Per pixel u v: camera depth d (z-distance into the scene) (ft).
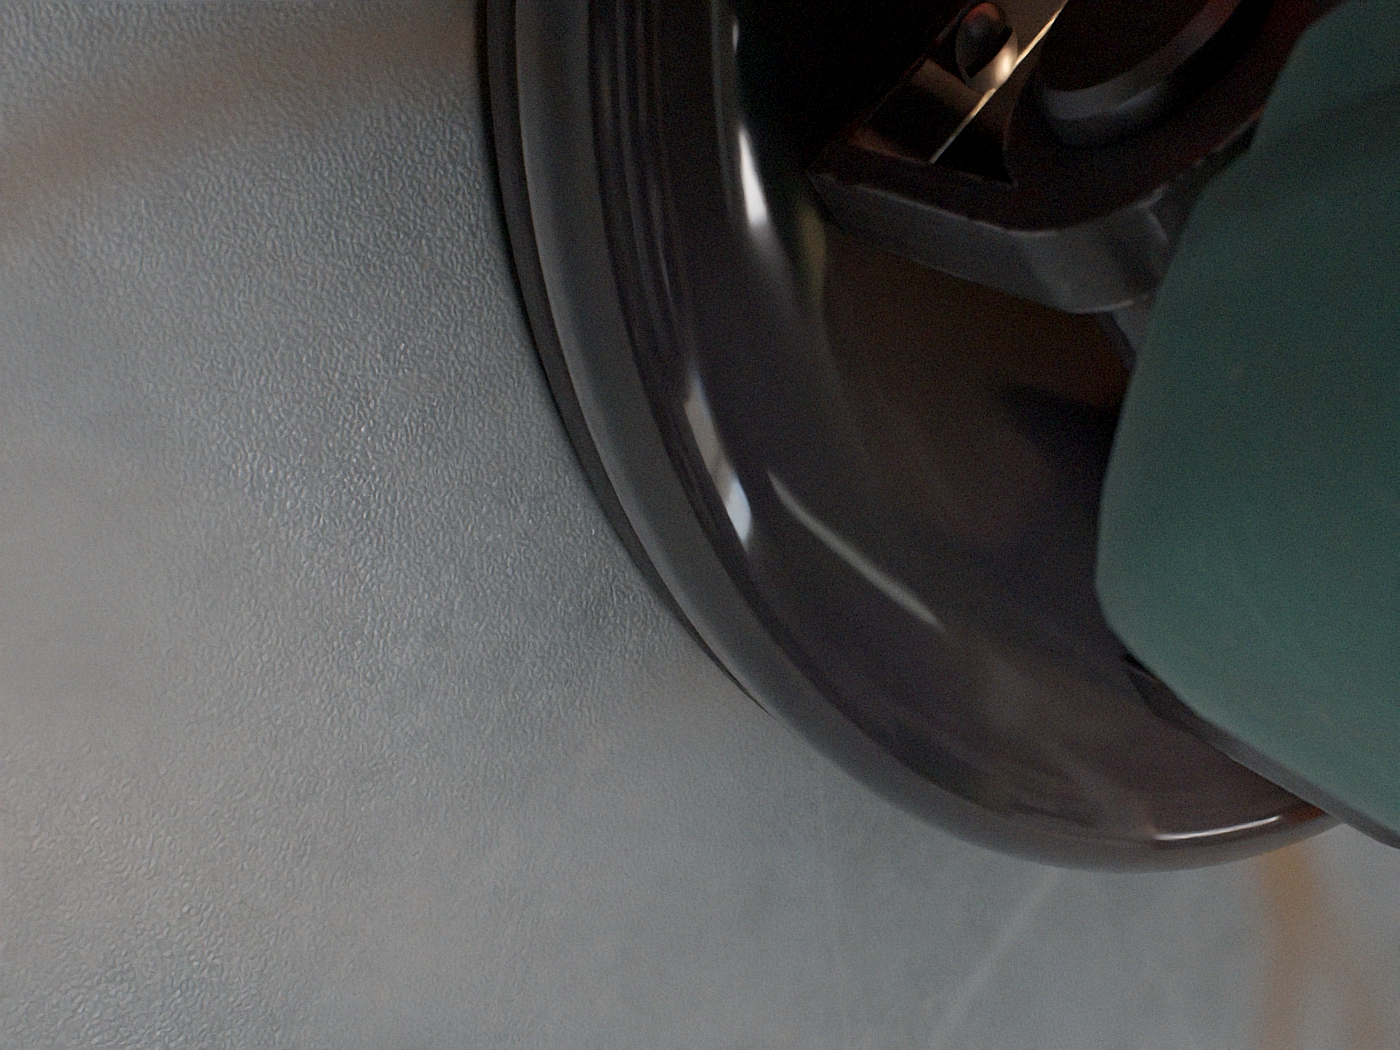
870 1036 0.384
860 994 0.381
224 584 0.320
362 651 0.331
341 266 0.318
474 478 0.333
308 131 0.313
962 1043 0.393
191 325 0.311
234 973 0.332
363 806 0.335
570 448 0.339
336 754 0.332
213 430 0.315
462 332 0.328
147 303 0.308
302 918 0.335
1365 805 0.187
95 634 0.314
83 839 0.318
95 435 0.308
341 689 0.330
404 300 0.323
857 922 0.378
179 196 0.307
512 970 0.352
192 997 0.330
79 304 0.304
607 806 0.353
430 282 0.325
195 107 0.306
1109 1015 0.406
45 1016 0.321
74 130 0.300
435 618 0.335
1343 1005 0.431
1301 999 0.426
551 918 0.353
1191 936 0.411
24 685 0.311
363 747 0.334
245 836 0.328
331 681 0.330
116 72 0.301
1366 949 0.431
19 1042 0.320
